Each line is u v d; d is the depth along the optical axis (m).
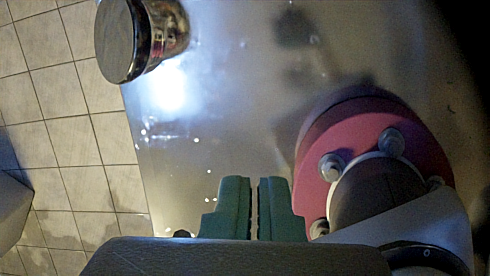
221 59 0.313
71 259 1.869
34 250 1.969
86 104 1.385
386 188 0.198
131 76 0.301
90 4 1.152
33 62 1.389
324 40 0.250
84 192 1.613
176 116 0.369
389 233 0.153
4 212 1.605
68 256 1.868
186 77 0.341
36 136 1.577
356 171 0.240
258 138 0.336
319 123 0.278
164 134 0.386
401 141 0.216
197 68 0.330
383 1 0.195
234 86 0.321
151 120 0.385
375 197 0.199
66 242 1.823
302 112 0.298
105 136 1.419
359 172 0.235
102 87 1.313
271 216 0.104
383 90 0.240
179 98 0.357
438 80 0.197
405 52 0.207
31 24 1.298
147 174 0.423
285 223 0.099
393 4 0.190
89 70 1.300
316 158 0.271
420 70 0.205
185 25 0.312
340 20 0.231
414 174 0.209
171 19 0.315
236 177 0.134
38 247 1.943
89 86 1.336
